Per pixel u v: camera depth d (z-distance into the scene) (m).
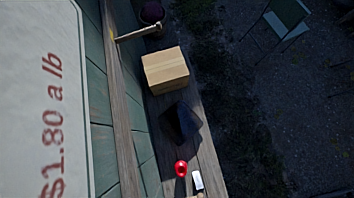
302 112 1.805
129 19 1.046
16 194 0.116
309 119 1.781
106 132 0.315
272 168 1.635
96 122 0.284
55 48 0.195
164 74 0.800
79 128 0.206
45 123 0.154
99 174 0.254
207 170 0.853
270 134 1.736
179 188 0.829
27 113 0.138
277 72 1.951
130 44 0.863
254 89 1.889
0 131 0.115
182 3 2.250
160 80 0.791
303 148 1.692
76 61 0.237
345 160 1.658
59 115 0.175
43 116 0.154
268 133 1.740
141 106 0.779
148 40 2.098
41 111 0.153
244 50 2.044
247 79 1.922
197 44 2.073
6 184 0.111
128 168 0.335
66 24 0.233
